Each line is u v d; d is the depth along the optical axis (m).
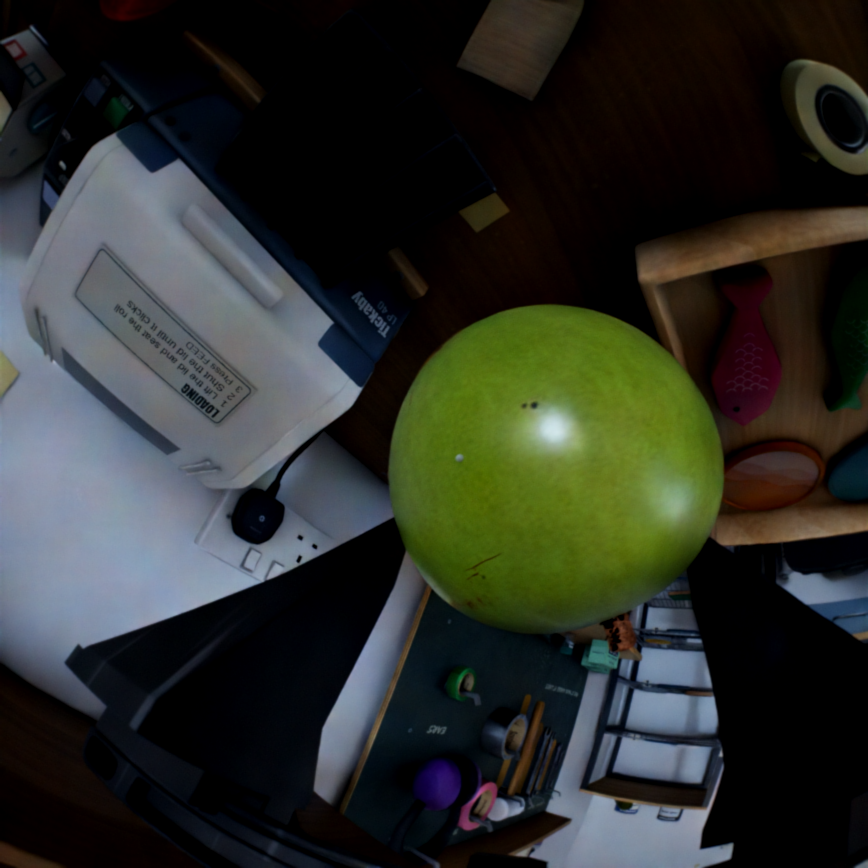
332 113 0.111
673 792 0.945
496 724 0.595
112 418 0.289
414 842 0.438
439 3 0.094
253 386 0.181
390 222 0.148
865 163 0.056
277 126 0.119
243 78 0.132
